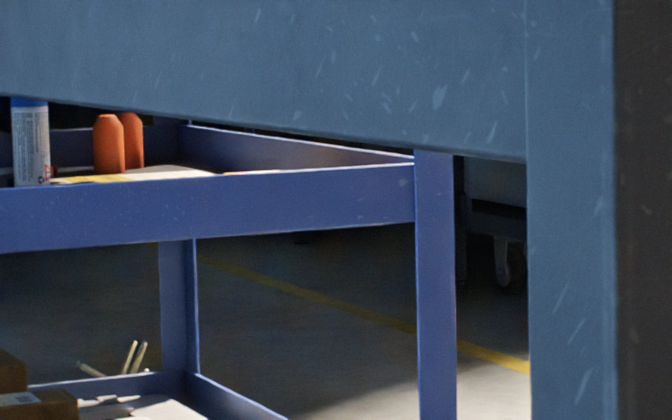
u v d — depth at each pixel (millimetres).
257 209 1135
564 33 295
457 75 336
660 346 290
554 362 304
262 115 427
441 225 1186
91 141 1636
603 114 286
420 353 1187
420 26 349
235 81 442
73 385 1649
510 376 2782
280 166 1445
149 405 1626
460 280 3737
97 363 2969
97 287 3810
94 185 1090
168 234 1112
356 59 376
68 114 7580
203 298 3626
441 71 342
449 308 1193
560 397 303
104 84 543
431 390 1193
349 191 1160
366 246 4371
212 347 3087
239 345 3100
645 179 286
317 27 394
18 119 1260
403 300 3540
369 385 2741
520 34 314
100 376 2426
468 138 334
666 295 290
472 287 3684
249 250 4350
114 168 1540
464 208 3589
